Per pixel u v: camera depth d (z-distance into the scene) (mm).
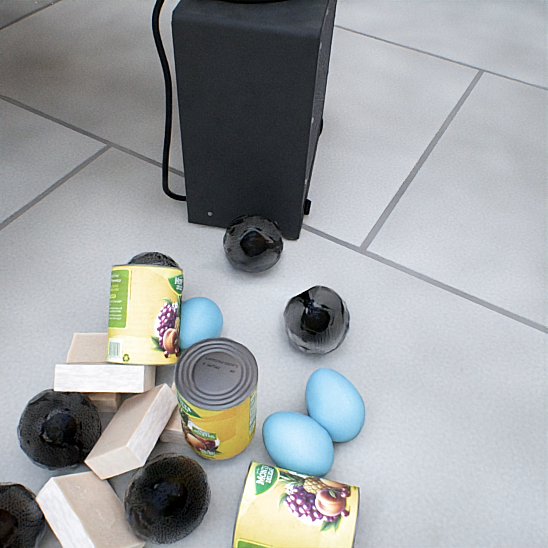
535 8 1370
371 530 551
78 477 532
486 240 827
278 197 753
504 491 582
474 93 1097
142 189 868
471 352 695
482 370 678
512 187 911
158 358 581
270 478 507
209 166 736
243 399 499
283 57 612
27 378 644
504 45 1235
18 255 767
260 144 698
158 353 582
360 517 558
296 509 487
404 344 698
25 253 770
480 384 665
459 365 681
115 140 947
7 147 922
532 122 1039
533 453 611
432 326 718
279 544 484
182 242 797
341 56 1171
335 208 859
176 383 507
